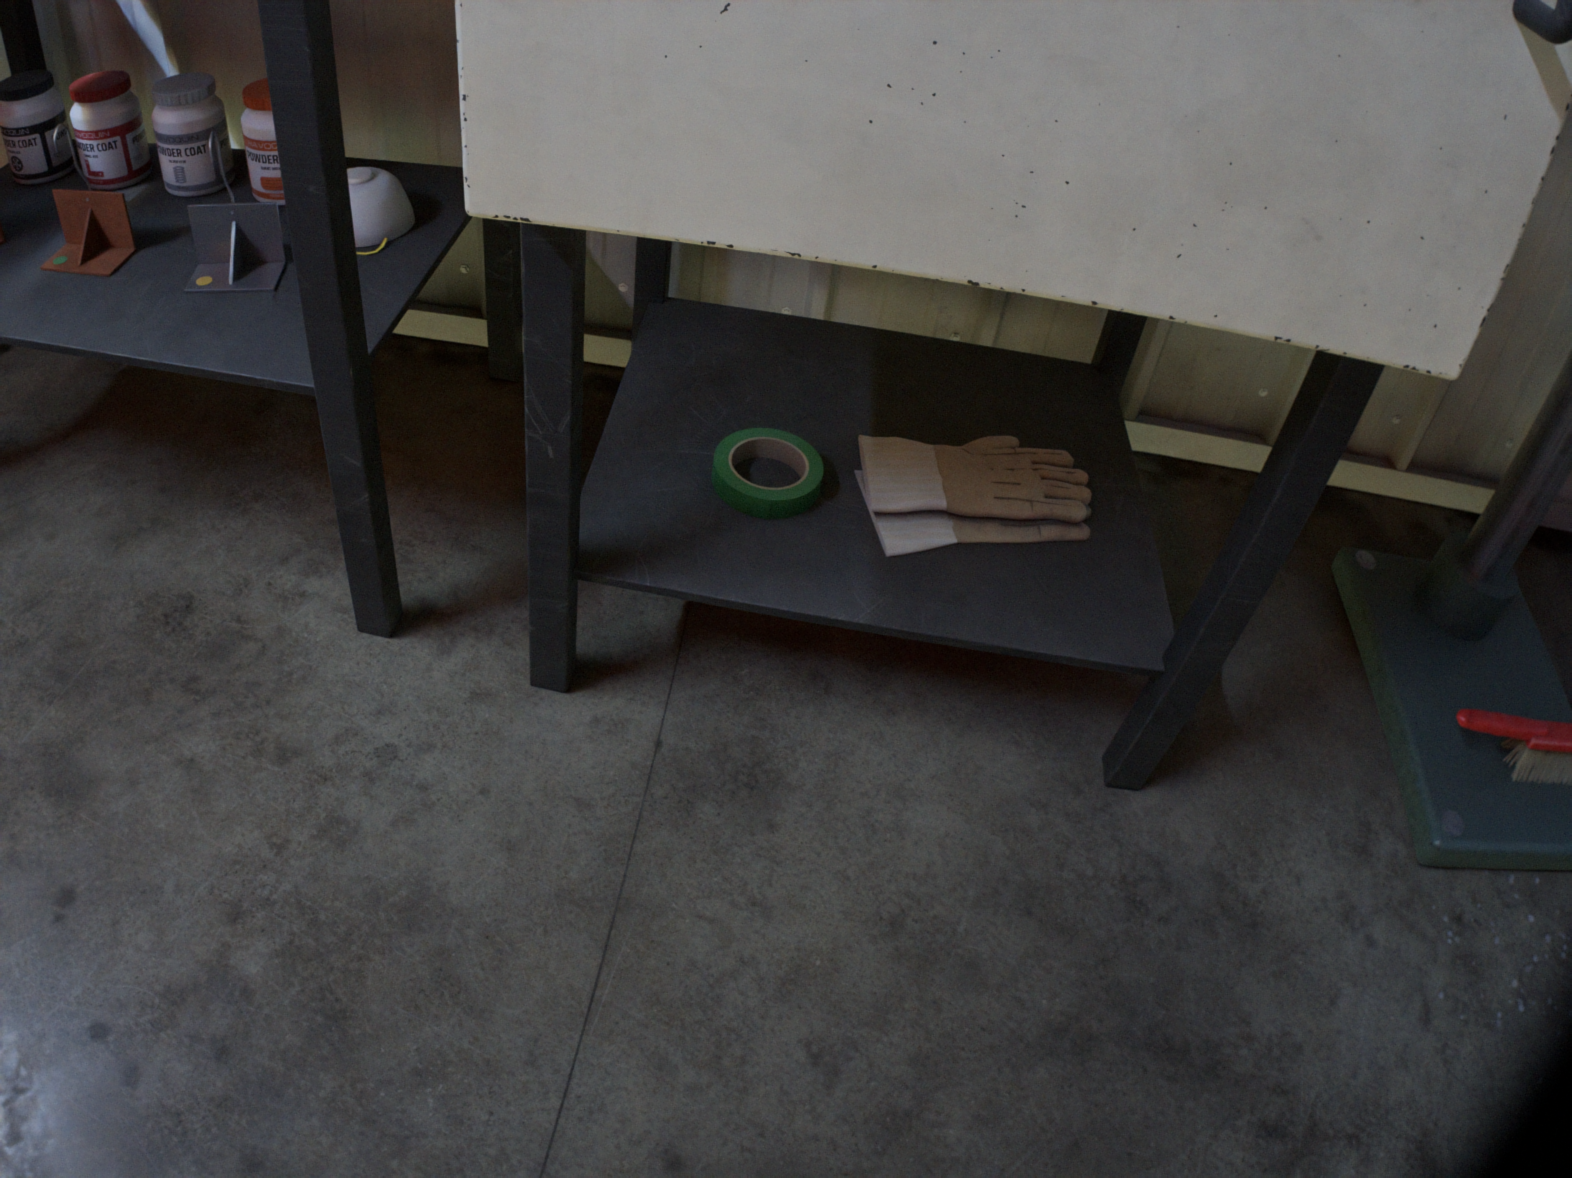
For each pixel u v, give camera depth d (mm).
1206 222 531
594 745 1005
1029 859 875
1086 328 1270
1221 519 1218
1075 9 489
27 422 1427
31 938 829
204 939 840
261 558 1213
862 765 972
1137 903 824
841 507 1028
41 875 881
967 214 578
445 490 1303
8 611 1143
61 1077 729
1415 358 527
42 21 1405
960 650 1079
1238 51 469
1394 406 1173
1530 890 735
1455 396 1128
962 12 510
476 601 1157
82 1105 712
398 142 1400
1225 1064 686
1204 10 464
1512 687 896
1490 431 1133
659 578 959
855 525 1007
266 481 1321
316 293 856
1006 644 880
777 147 589
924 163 568
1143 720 867
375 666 1087
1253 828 867
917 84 542
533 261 757
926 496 1000
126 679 1070
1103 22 487
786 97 569
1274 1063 676
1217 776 920
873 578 950
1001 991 776
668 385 1193
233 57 1385
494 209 668
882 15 525
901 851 895
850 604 926
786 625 1118
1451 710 888
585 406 1432
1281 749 935
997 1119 687
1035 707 1012
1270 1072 670
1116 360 1185
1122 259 562
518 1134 710
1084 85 511
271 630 1126
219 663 1089
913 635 900
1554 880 734
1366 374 604
